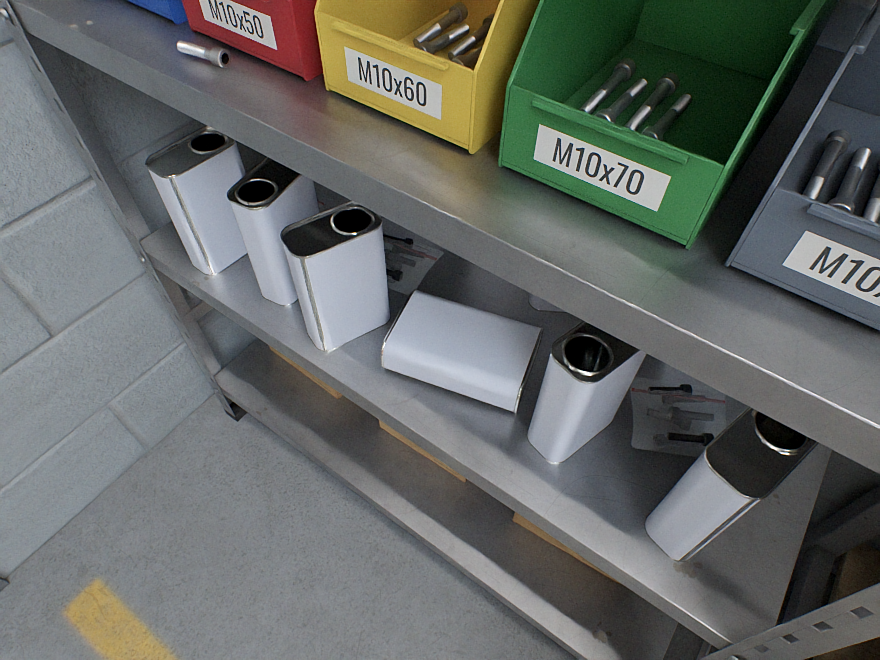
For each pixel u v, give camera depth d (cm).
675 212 36.0
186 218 75.1
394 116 45.3
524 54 36.7
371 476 105.4
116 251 92.8
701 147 43.1
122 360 104.5
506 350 69.6
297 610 104.3
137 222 86.2
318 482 119.1
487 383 67.5
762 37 47.4
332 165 43.5
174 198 72.5
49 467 102.4
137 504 115.6
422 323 71.9
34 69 64.8
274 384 117.1
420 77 41.1
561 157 38.4
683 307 34.5
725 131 44.5
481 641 101.8
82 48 55.4
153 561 109.0
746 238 34.4
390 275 81.1
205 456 122.2
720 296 35.1
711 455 48.9
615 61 50.7
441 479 105.3
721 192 36.5
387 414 70.7
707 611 57.5
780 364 32.1
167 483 118.4
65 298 89.3
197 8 51.2
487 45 37.5
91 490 113.7
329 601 105.3
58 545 110.5
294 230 64.8
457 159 43.0
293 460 122.0
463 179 41.6
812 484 65.9
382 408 70.9
